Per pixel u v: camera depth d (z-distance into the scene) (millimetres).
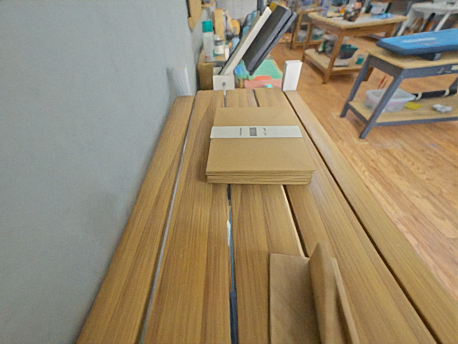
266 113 457
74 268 226
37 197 188
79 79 248
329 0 4864
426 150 2125
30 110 187
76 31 251
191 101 604
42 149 195
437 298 218
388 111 2289
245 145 371
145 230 288
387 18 2964
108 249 286
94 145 267
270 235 275
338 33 3095
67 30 237
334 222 285
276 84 1037
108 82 307
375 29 3014
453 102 2339
